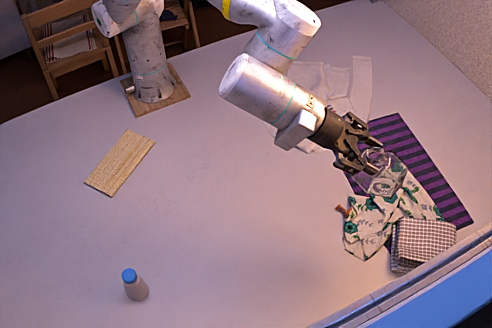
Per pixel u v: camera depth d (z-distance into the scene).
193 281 1.334
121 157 1.589
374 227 1.386
